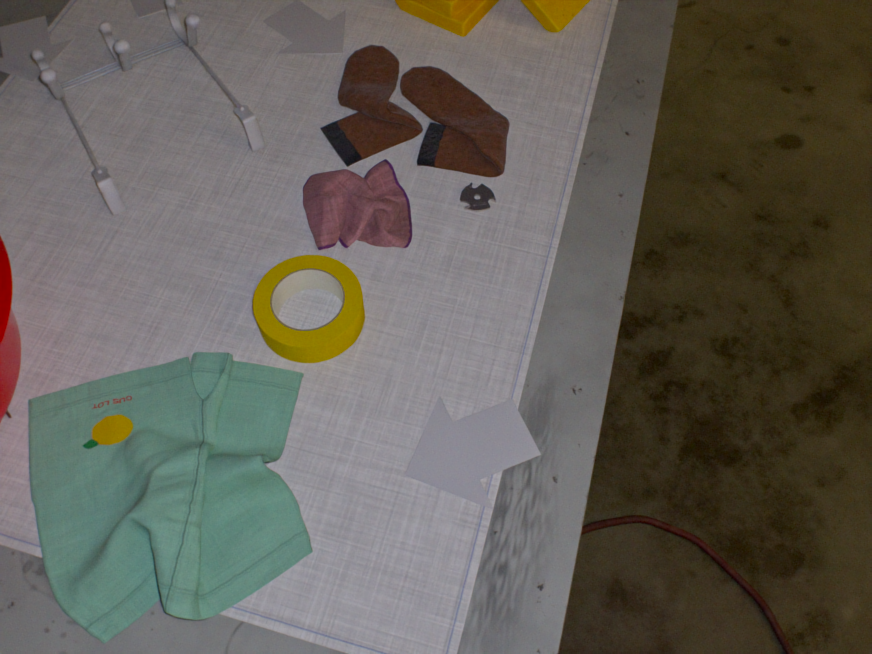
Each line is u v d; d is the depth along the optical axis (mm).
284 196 980
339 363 860
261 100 1066
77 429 815
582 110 1062
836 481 1757
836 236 2113
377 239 933
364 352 868
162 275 917
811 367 1906
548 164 1011
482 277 920
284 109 1058
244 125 977
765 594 1629
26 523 765
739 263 2064
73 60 1105
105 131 1035
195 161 1009
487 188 984
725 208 2159
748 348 1932
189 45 1078
